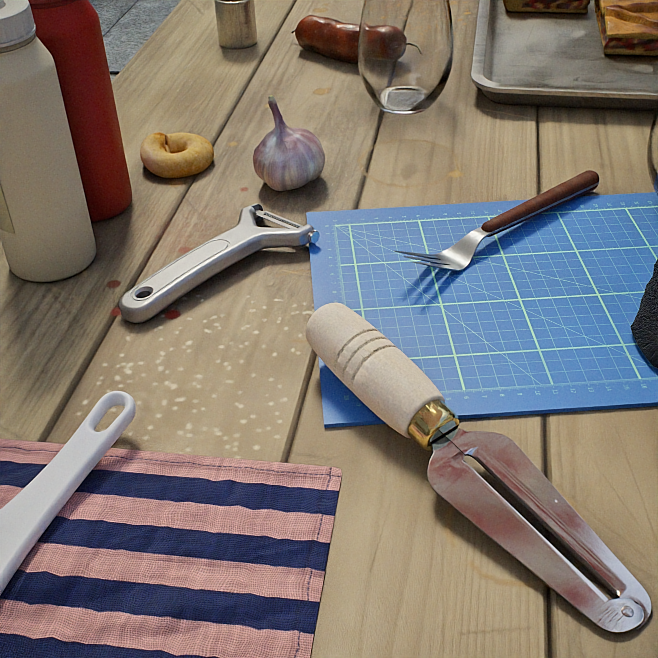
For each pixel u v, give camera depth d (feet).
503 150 2.401
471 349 1.750
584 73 2.749
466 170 2.322
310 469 1.528
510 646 1.263
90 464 1.501
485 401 1.635
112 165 2.114
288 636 1.281
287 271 1.992
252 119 2.591
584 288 1.894
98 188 2.116
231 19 2.943
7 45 1.675
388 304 1.870
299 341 1.800
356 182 2.290
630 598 1.304
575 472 1.510
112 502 1.484
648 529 1.414
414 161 2.368
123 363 1.763
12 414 1.660
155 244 2.105
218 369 1.742
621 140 2.425
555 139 2.441
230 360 1.761
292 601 1.326
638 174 2.280
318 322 1.645
